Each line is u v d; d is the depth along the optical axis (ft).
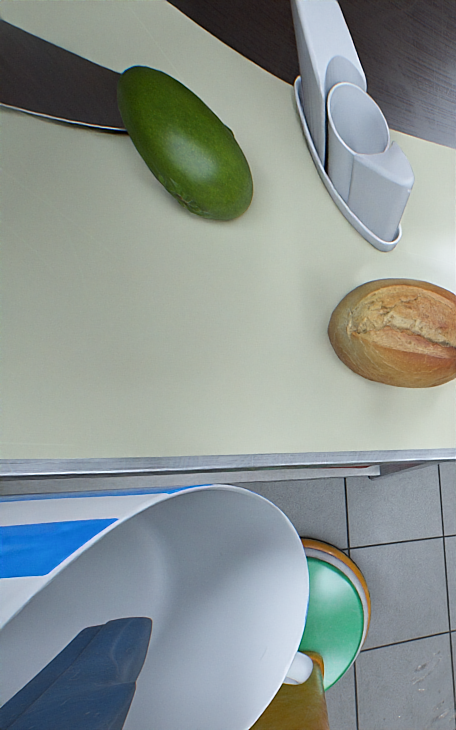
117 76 1.207
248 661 0.525
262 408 1.267
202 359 1.220
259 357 1.275
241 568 0.574
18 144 1.161
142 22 1.270
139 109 1.075
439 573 4.337
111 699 0.286
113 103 1.196
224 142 1.125
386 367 1.221
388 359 1.200
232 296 1.261
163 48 1.276
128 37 1.256
